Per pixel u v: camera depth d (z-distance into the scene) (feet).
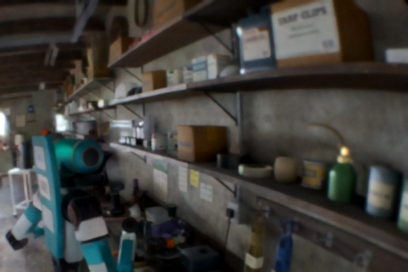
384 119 1.814
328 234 2.609
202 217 5.372
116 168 10.796
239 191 4.116
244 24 2.565
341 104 2.266
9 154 28.708
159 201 7.278
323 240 2.551
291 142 3.071
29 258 11.149
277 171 2.734
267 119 3.397
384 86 1.541
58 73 20.185
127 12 7.538
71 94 15.663
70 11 8.938
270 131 3.387
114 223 6.761
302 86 2.507
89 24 9.745
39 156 3.648
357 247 2.247
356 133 2.167
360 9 1.487
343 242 2.423
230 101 4.068
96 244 3.300
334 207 1.900
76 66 17.454
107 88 10.713
